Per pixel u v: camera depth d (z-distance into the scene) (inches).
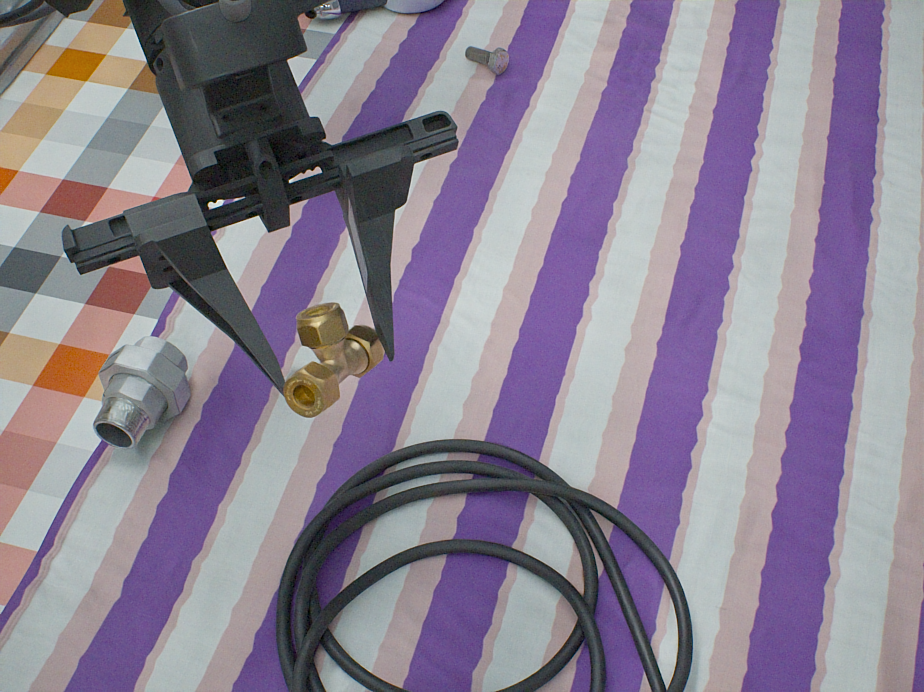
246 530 26.49
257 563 25.97
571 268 31.22
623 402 28.49
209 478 27.34
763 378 28.85
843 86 35.60
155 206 20.14
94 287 31.17
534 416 28.28
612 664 24.37
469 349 29.59
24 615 25.30
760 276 30.92
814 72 36.04
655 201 32.70
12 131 35.09
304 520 26.62
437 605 25.26
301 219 32.54
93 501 27.04
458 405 28.52
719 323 29.96
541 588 25.46
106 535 26.48
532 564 25.48
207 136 20.62
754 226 32.05
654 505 26.69
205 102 20.28
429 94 35.73
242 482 27.28
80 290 31.11
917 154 33.69
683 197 32.79
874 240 31.64
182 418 27.99
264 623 25.08
